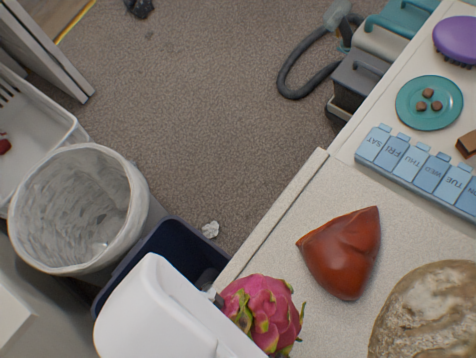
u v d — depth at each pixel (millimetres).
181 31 1993
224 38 1940
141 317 307
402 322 527
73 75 1835
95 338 318
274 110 1784
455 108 767
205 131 1811
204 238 1254
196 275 1595
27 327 628
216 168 1748
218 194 1711
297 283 627
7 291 635
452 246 607
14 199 1376
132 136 1865
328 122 1725
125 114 1906
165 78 1929
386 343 531
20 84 1809
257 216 1654
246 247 656
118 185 1581
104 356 313
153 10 2058
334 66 1751
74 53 2058
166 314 305
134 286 317
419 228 622
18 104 1990
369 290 607
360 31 1508
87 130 1913
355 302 605
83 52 2051
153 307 306
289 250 643
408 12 1513
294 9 1921
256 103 1810
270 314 417
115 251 1282
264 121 1777
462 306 513
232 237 1646
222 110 1828
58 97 1995
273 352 420
